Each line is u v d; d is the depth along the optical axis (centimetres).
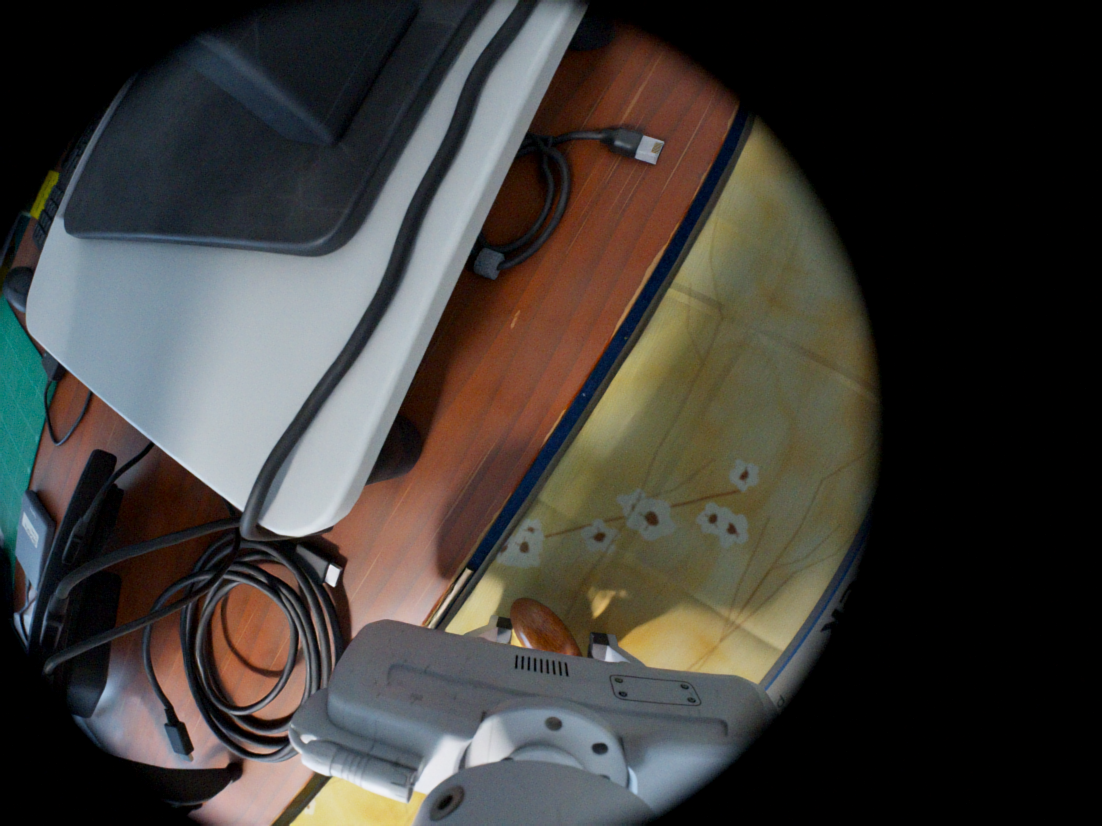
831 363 19.5
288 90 12.1
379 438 16.2
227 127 16.7
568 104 23.8
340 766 13.1
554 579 24.4
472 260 25.8
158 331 19.5
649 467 22.8
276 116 13.6
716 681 16.1
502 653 18.9
